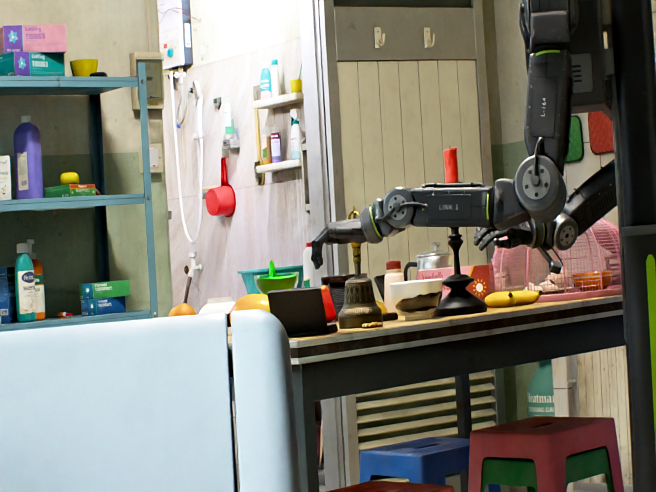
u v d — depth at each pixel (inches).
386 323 128.88
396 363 123.43
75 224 204.70
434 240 243.65
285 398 40.15
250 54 320.16
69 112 204.77
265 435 39.12
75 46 205.83
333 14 235.34
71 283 203.88
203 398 39.78
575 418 146.05
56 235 202.59
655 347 118.63
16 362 40.48
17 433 39.17
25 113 200.08
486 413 247.58
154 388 39.97
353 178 236.47
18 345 40.81
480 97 248.82
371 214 117.45
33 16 201.47
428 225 115.79
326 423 238.55
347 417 234.19
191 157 338.71
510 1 261.30
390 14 240.59
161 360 40.49
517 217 113.39
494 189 114.17
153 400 39.75
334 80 235.03
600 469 141.14
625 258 119.94
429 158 243.70
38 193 192.44
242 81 322.74
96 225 206.18
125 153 210.73
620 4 119.59
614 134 125.00
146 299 212.10
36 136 192.64
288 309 119.28
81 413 39.53
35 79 186.07
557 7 114.28
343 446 235.27
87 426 39.30
